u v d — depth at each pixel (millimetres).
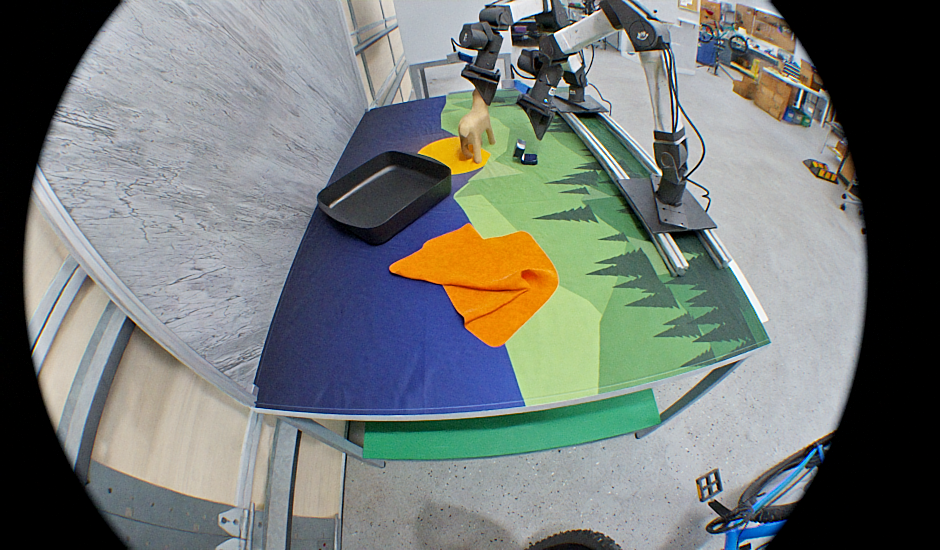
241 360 485
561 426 815
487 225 691
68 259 219
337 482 935
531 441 803
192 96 367
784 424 698
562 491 853
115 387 282
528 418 851
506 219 695
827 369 726
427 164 815
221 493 438
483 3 1446
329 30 934
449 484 937
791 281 1115
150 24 227
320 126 899
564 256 599
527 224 675
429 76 4331
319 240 751
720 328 426
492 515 840
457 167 875
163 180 330
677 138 485
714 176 1837
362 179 872
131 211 273
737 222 1492
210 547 331
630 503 759
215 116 435
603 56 4694
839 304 887
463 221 711
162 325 305
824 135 2455
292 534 590
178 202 365
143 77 252
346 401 467
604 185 735
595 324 491
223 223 476
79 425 174
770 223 1430
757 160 1956
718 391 920
